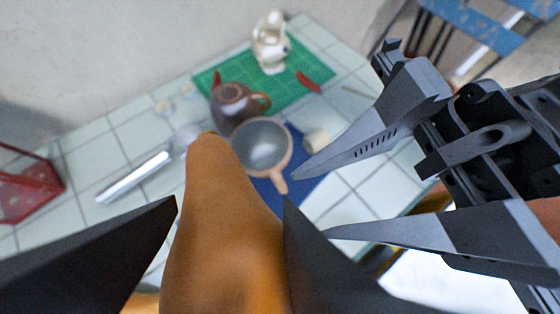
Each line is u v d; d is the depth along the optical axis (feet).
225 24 1.680
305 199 1.217
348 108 1.488
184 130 1.241
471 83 0.300
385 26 3.365
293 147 1.359
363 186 1.245
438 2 2.157
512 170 0.302
